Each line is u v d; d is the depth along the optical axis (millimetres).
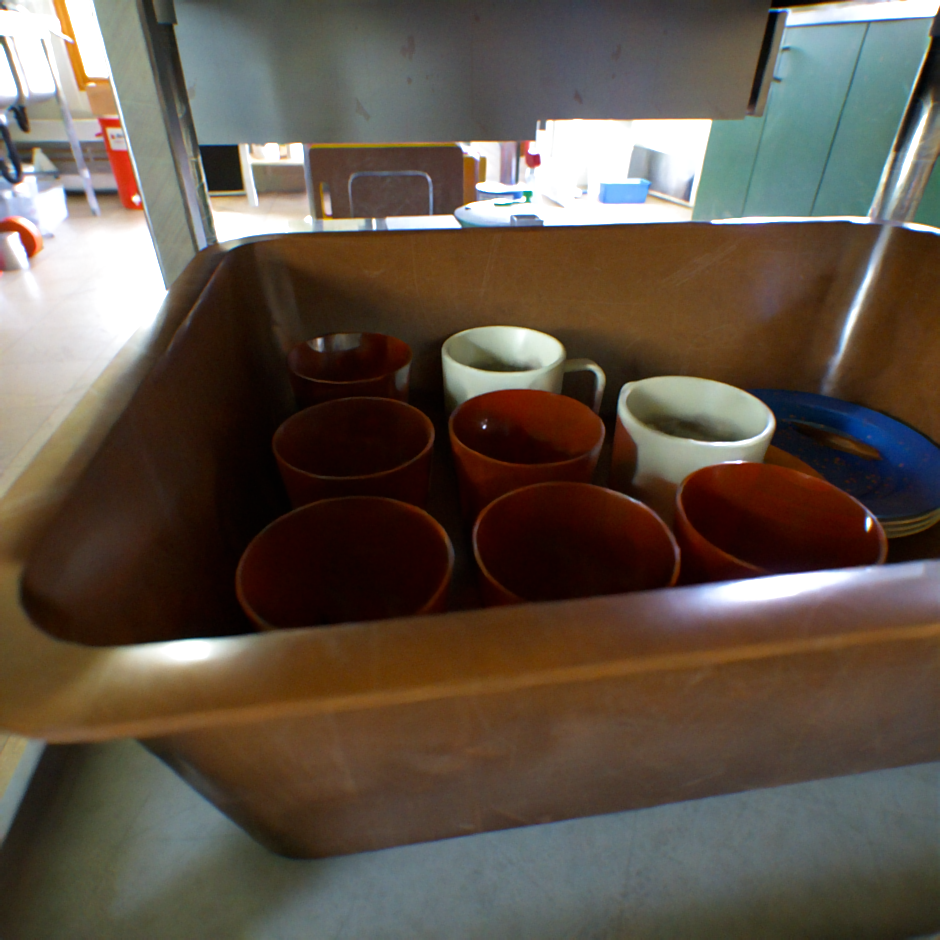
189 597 235
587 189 4423
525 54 592
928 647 180
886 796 253
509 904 220
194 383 286
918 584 145
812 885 226
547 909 219
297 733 158
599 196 4023
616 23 801
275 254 421
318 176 1815
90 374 1796
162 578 216
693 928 214
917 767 264
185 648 128
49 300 2337
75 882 225
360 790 189
